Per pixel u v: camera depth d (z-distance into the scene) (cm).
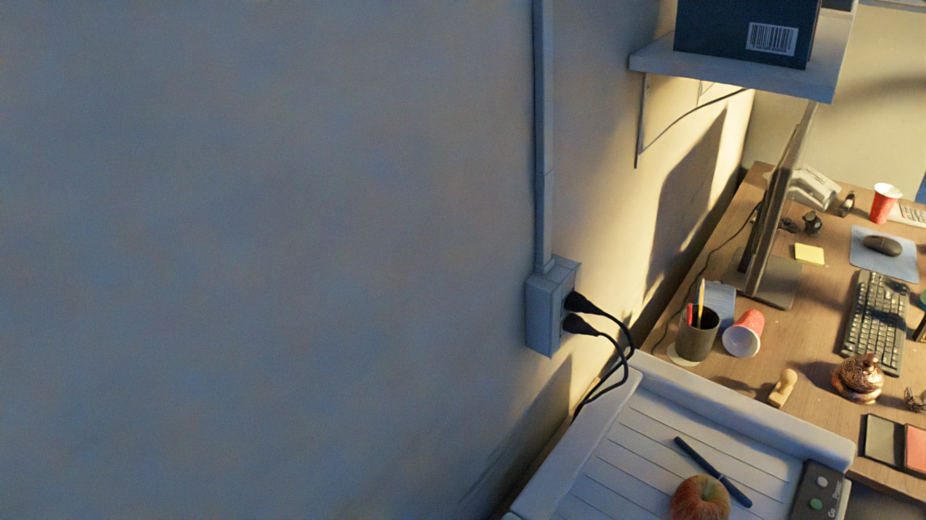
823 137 155.6
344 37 31.3
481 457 70.9
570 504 63.8
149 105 23.4
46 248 21.4
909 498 69.9
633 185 85.3
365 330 42.2
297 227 33.3
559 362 83.8
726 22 60.1
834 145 154.3
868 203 142.8
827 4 91.0
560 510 63.3
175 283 27.5
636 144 80.3
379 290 42.0
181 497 31.9
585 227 73.6
